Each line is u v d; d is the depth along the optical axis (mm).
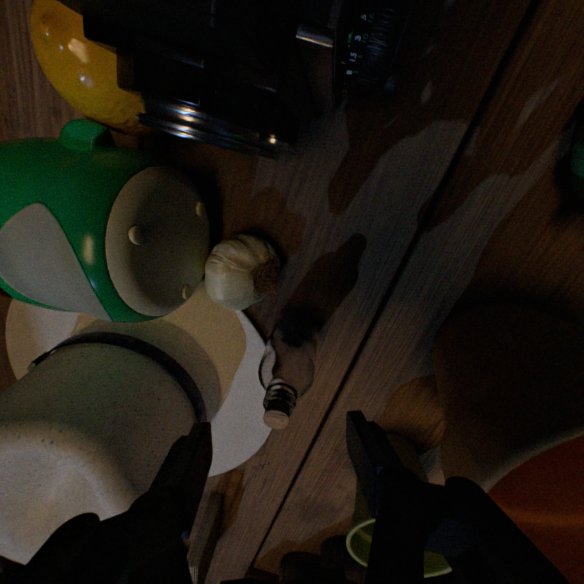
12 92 190
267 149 135
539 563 66
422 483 94
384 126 173
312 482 334
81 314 263
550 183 176
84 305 130
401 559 63
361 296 224
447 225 193
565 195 177
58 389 185
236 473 344
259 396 279
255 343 249
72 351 215
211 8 53
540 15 145
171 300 162
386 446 112
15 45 178
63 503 213
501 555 68
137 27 70
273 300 235
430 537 85
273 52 73
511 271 202
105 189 117
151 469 198
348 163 184
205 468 118
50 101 189
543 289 204
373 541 67
